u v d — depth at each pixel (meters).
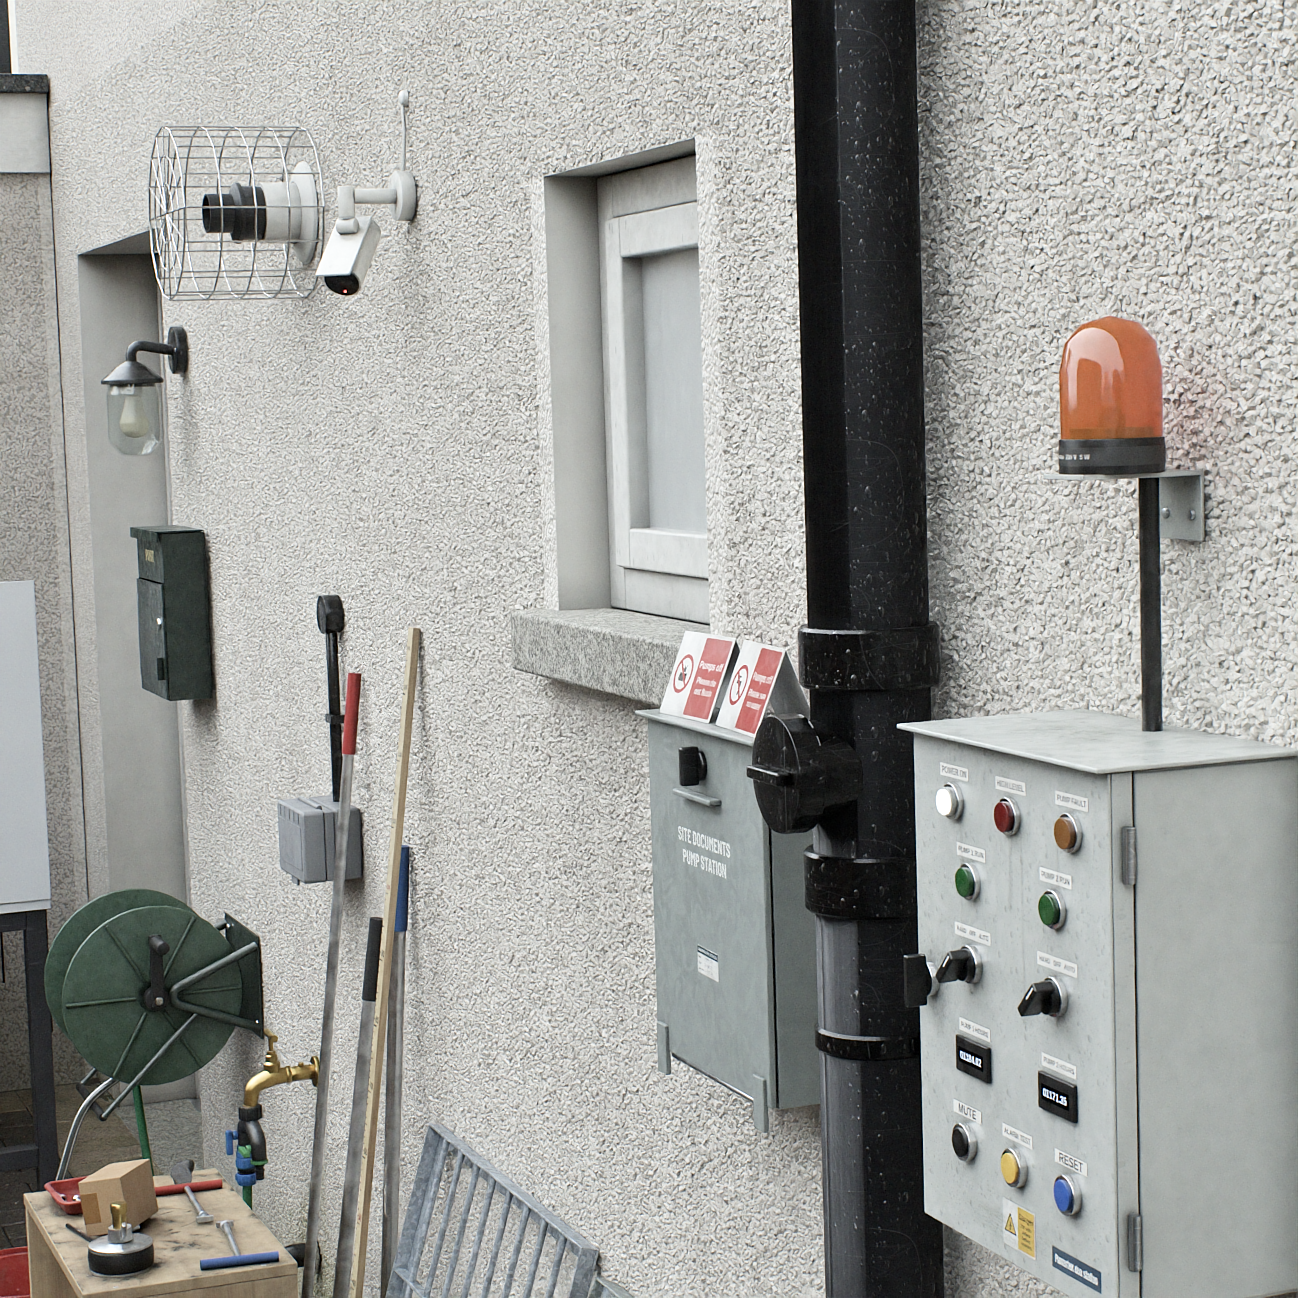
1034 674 2.337
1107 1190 1.950
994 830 2.074
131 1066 5.139
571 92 3.303
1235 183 2.012
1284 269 1.957
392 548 4.172
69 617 6.929
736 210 2.865
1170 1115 1.954
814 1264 2.852
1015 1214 2.081
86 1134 6.521
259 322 4.866
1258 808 1.961
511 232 3.544
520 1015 3.726
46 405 6.867
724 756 2.722
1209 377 2.060
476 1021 3.916
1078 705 2.272
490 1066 3.875
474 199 3.683
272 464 4.847
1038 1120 2.039
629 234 3.319
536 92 3.425
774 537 2.832
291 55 4.538
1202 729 2.096
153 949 5.088
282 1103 5.103
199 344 5.341
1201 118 2.048
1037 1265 2.055
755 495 2.871
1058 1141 2.012
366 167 4.163
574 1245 3.538
